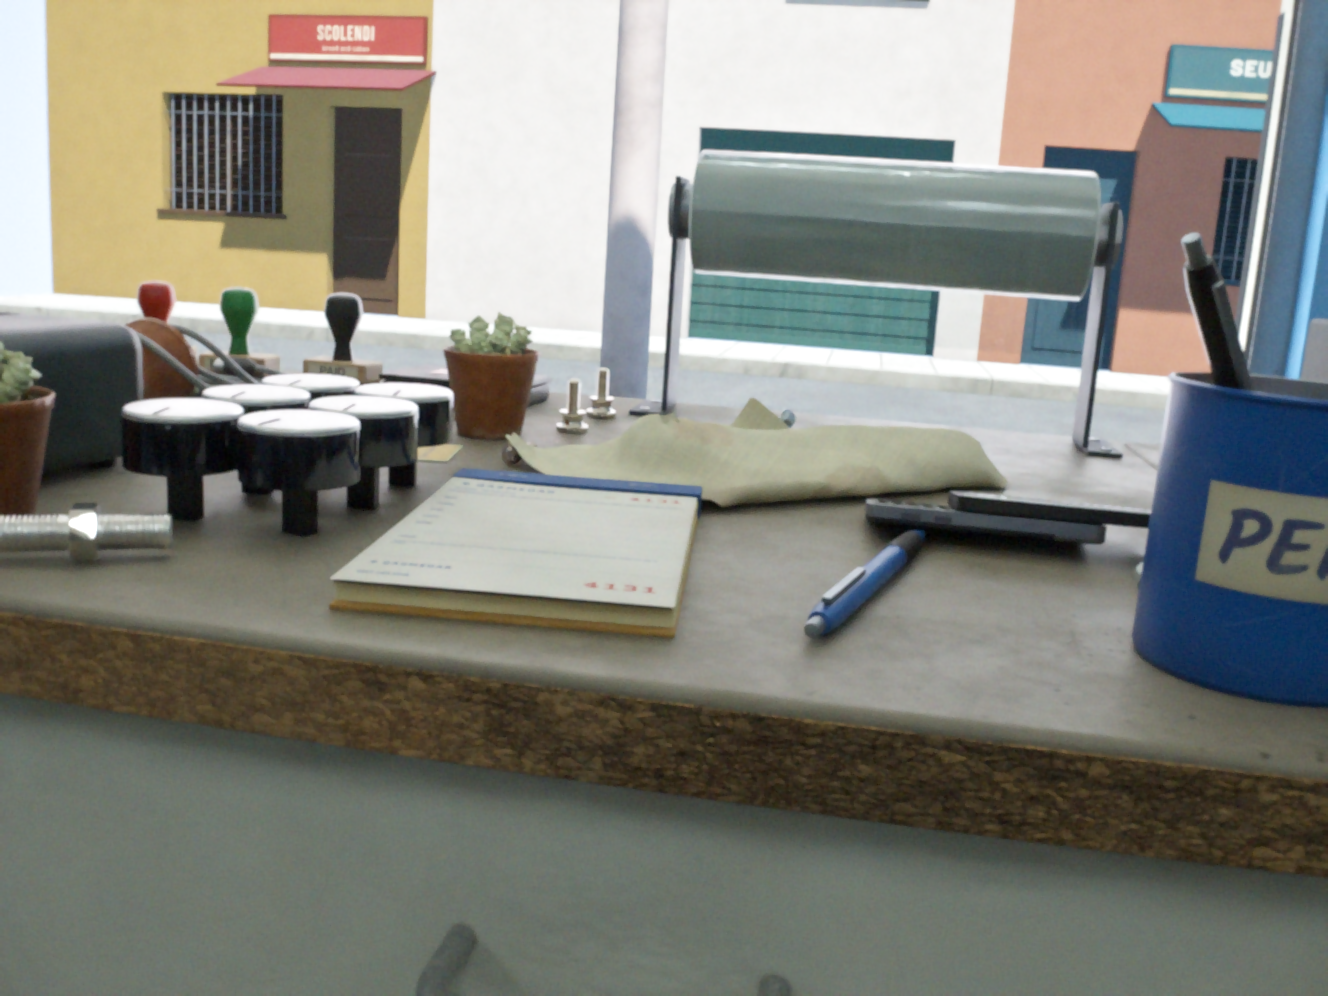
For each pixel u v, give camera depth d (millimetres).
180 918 367
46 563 371
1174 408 334
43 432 404
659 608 339
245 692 324
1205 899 305
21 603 335
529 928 344
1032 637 361
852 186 710
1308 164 1734
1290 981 306
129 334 504
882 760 295
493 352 636
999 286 720
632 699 304
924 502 551
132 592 349
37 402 394
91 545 370
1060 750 287
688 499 476
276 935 361
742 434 577
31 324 475
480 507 441
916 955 324
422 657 315
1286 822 279
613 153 3740
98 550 376
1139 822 286
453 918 348
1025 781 289
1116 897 310
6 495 394
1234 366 313
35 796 368
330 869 353
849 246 716
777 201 715
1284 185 1747
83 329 483
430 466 563
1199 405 321
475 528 410
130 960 374
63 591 345
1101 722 295
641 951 339
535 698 309
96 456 494
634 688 305
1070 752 286
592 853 335
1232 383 317
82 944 377
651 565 378
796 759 299
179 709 330
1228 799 281
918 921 321
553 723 309
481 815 339
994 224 695
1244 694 317
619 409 790
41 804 368
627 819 331
